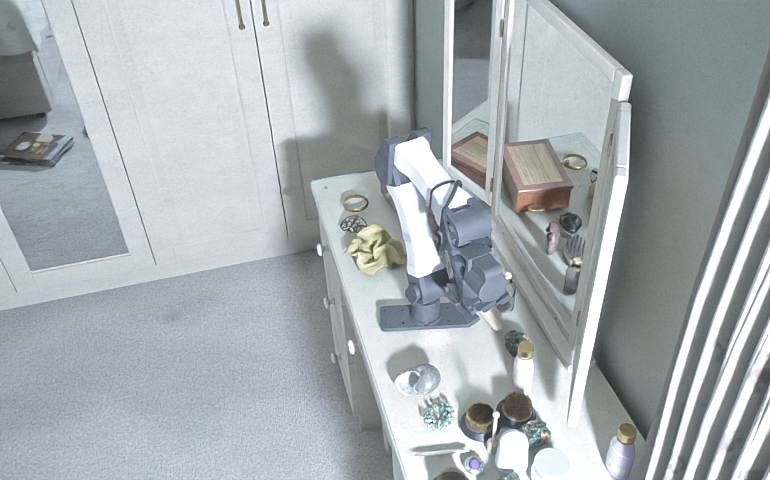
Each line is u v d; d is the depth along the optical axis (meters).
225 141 2.559
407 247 1.525
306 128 2.610
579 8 1.353
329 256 2.029
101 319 2.746
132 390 2.482
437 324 1.604
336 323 2.232
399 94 2.621
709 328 0.907
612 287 1.440
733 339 0.859
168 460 2.267
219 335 2.662
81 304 2.812
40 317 2.766
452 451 1.362
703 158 1.078
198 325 2.704
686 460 1.055
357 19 2.409
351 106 2.602
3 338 2.689
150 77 2.349
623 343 1.440
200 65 2.367
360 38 2.452
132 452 2.293
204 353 2.598
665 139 1.164
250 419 2.373
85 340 2.667
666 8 1.096
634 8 1.178
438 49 2.267
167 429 2.355
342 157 2.725
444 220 1.263
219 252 2.848
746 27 0.939
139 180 2.565
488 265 1.261
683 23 1.063
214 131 2.525
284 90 2.496
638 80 1.207
